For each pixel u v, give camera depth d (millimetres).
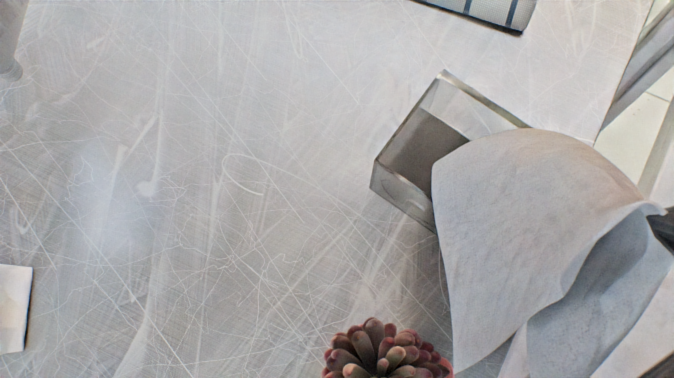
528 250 383
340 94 596
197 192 580
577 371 347
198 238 572
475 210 452
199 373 551
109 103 595
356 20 609
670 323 544
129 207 577
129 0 614
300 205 577
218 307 561
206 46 605
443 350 554
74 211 577
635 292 330
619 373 537
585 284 359
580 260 327
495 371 551
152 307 561
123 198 579
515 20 594
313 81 598
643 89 914
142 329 558
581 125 590
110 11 612
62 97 596
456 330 454
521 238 396
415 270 567
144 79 599
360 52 604
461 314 450
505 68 600
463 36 606
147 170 584
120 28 608
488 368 552
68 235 573
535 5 594
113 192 580
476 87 597
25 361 553
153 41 606
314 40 606
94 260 569
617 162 1515
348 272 567
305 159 585
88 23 609
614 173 377
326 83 598
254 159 585
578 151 414
